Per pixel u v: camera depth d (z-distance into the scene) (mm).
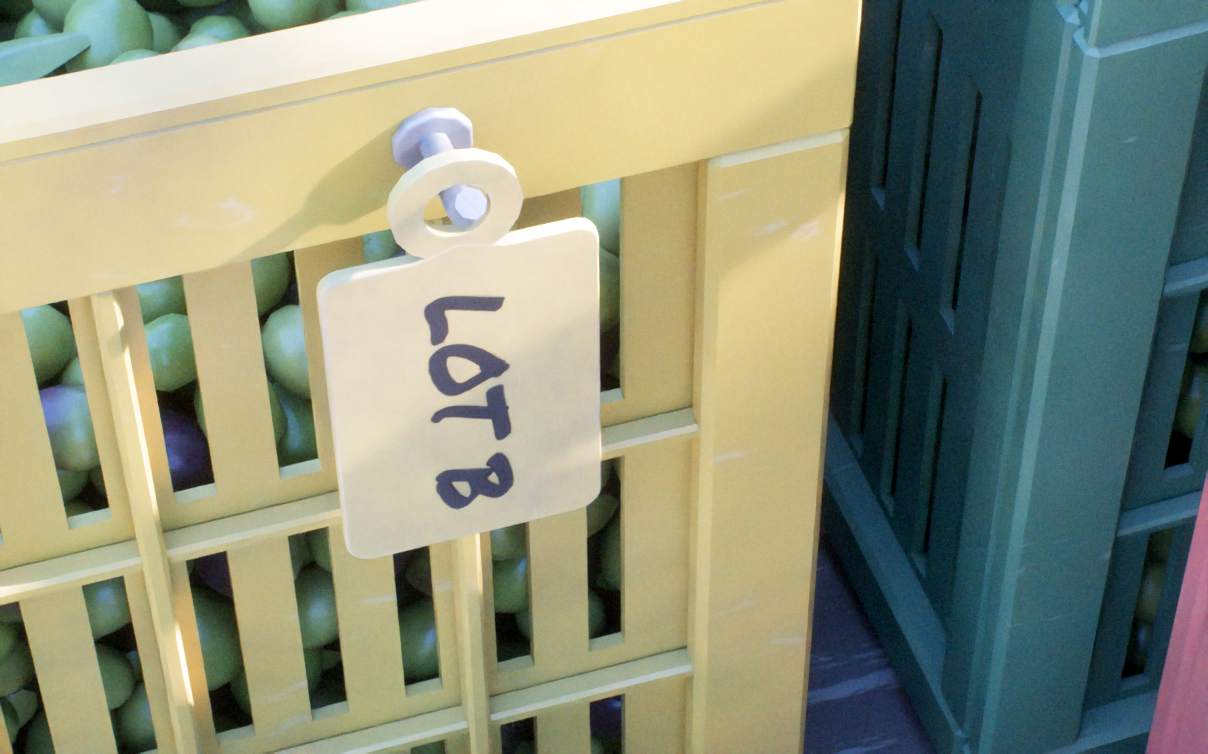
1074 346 607
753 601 628
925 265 689
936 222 674
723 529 607
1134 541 682
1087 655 693
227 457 561
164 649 584
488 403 532
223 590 606
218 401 550
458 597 605
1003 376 632
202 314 532
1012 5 600
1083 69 551
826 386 584
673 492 608
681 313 569
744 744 666
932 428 719
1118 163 570
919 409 719
